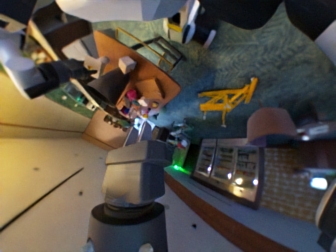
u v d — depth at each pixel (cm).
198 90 130.2
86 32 43.4
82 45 38.7
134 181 5.4
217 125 209.5
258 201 82.1
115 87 42.1
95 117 283.5
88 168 122.6
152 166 7.1
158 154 7.1
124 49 29.3
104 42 24.8
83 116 208.1
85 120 230.1
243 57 49.7
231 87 92.4
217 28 38.1
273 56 28.8
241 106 111.4
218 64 73.0
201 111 184.8
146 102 72.9
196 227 76.5
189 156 512.4
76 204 42.0
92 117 273.2
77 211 35.9
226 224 65.6
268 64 37.9
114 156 8.4
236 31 32.4
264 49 30.1
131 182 5.5
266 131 57.4
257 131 70.8
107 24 46.7
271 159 130.9
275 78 42.5
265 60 37.2
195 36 46.0
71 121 154.8
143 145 7.4
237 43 41.4
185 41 36.0
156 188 6.1
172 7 5.3
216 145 287.5
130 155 7.3
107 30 50.3
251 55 42.9
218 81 95.4
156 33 59.4
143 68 40.8
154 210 5.5
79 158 129.0
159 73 41.7
